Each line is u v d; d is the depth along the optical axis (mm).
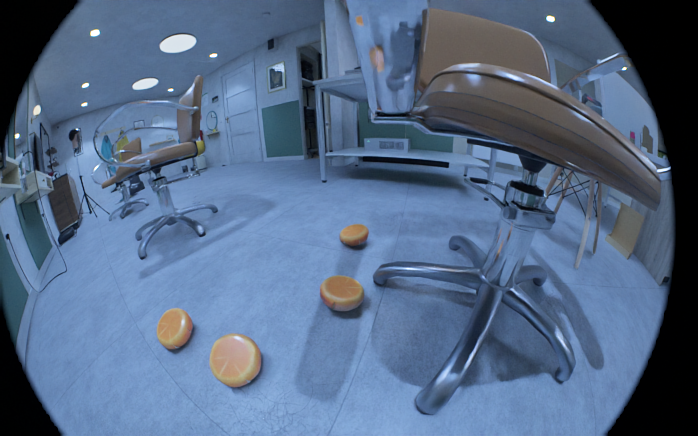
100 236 935
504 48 261
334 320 421
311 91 3373
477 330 255
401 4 59
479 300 306
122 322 335
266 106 2973
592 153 51
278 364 321
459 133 193
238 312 440
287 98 2774
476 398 207
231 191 1587
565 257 465
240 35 1925
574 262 422
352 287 452
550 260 477
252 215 1028
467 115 114
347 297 418
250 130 3325
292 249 702
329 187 1435
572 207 961
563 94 53
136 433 100
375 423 213
